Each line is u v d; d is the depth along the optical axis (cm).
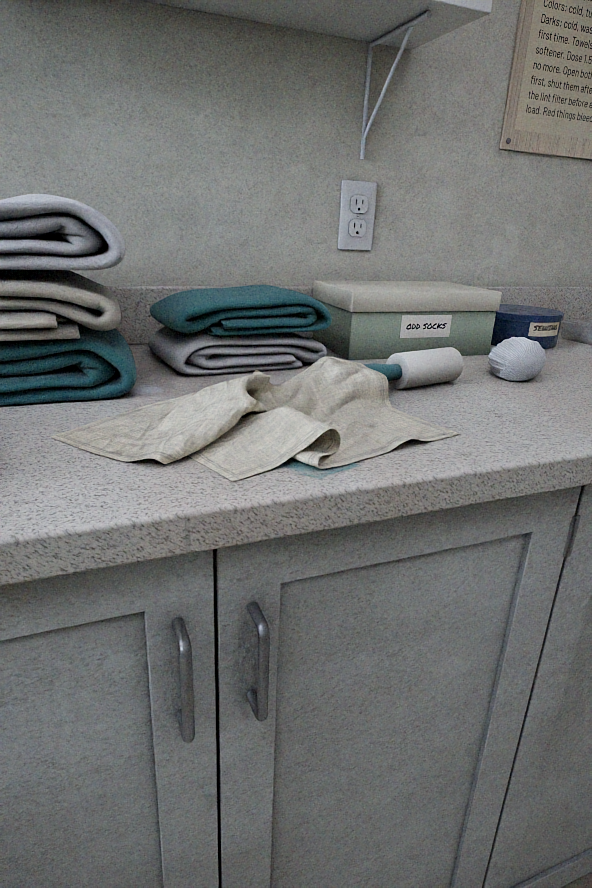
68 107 78.7
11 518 37.4
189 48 81.6
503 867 81.6
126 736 47.9
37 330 57.4
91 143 81.2
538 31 99.8
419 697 61.2
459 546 54.1
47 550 36.2
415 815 69.2
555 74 104.0
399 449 52.0
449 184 104.7
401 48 82.3
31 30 74.2
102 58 78.2
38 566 36.4
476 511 53.3
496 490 49.9
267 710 47.5
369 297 83.1
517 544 58.3
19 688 42.4
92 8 75.8
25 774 45.4
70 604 40.8
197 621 45.6
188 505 40.1
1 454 47.2
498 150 106.0
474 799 71.8
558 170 112.5
